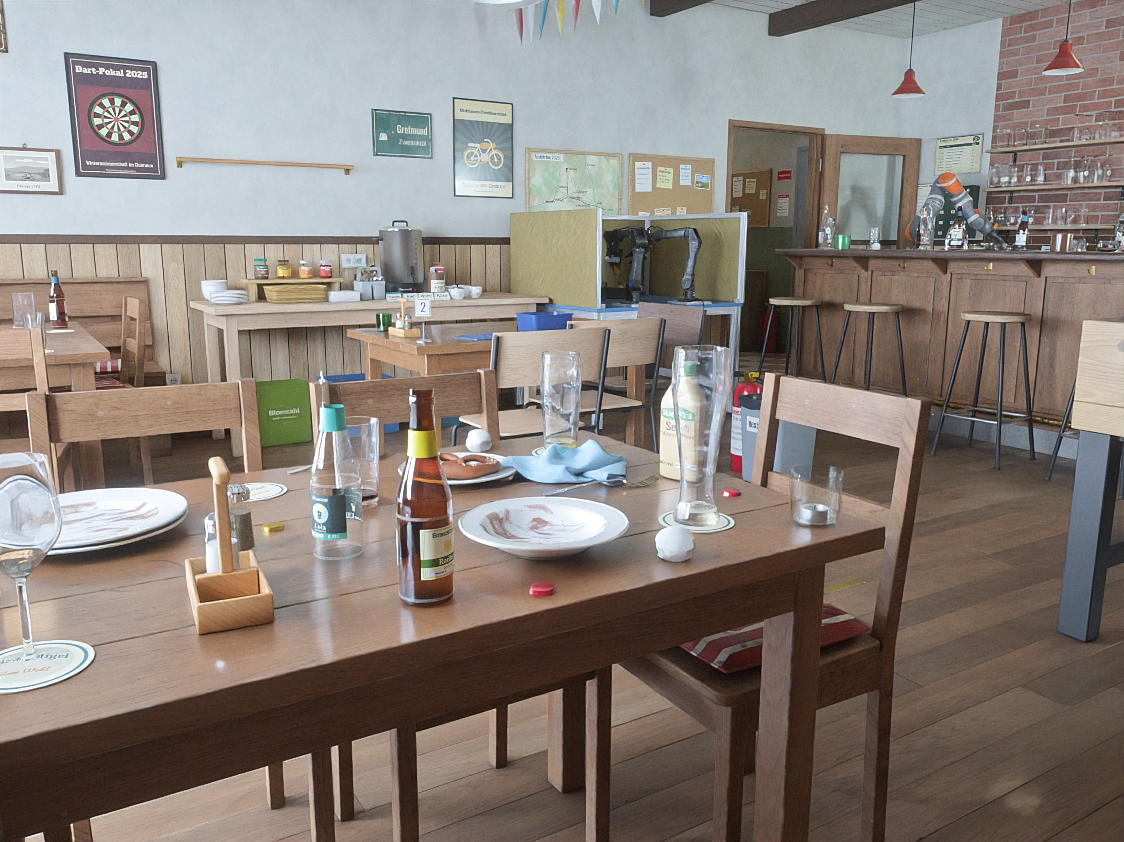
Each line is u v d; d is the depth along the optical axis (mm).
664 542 1117
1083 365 2542
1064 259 4587
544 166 6233
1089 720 2198
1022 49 7057
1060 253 4602
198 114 5040
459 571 1085
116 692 792
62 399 1581
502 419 3521
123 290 4958
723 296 6092
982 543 3493
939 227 7715
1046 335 4932
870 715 1617
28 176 4649
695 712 1477
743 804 1865
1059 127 6878
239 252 5276
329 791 1492
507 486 1463
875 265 5830
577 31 6212
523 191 6193
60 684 806
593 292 5328
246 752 876
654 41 6558
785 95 7307
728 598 1195
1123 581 3105
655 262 6688
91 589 1025
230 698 807
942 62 7644
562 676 1068
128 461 4742
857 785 1932
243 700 813
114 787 815
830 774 1971
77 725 742
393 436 5373
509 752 2052
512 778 1953
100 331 4906
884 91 7906
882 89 7889
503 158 6065
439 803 1865
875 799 1636
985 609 2863
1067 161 6851
